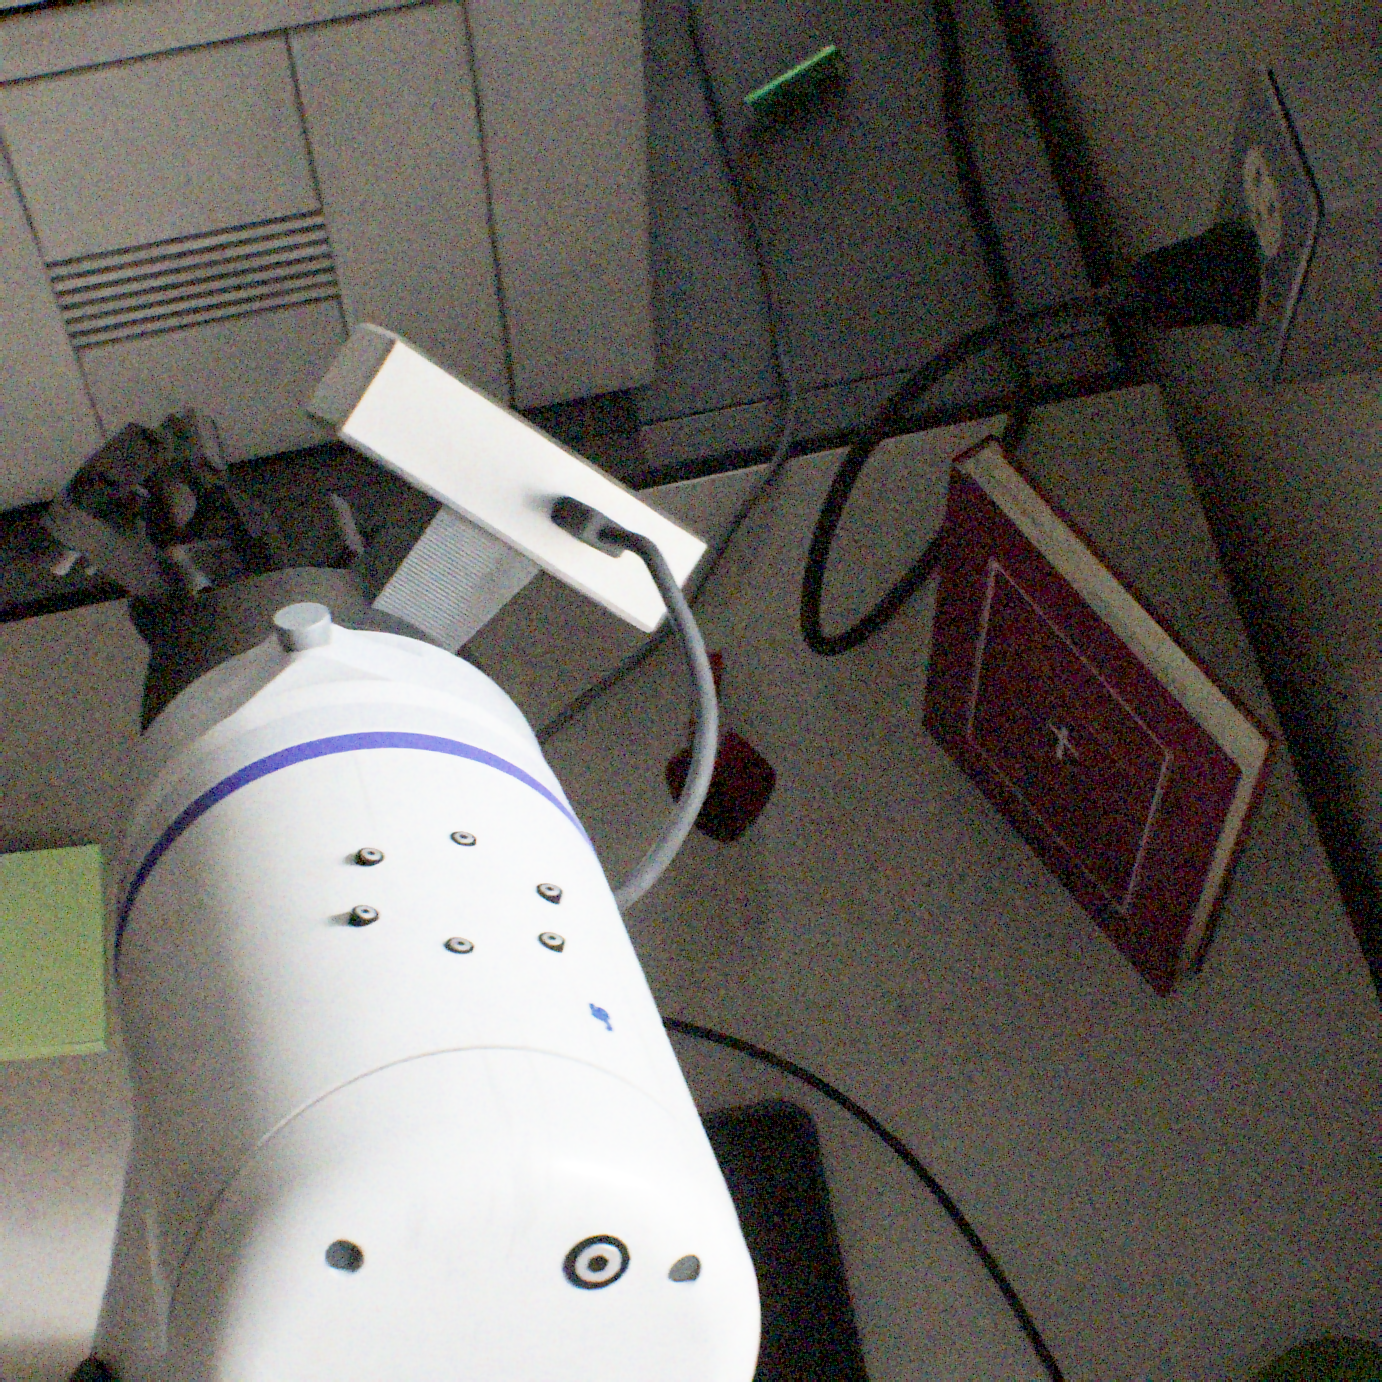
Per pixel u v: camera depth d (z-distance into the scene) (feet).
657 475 4.201
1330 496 3.714
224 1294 1.651
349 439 2.196
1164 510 3.998
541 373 4.127
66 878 3.746
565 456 2.261
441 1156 1.640
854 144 4.419
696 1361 1.721
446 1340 1.673
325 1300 1.642
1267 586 4.055
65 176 3.543
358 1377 1.672
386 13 3.436
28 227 3.612
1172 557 3.967
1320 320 3.272
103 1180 3.619
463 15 3.461
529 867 1.918
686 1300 1.698
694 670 2.100
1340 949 3.727
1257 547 4.062
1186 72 3.921
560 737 3.864
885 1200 3.596
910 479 4.023
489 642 3.925
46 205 3.581
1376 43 3.239
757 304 4.301
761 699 3.884
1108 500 4.005
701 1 4.534
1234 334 3.425
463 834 1.915
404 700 2.072
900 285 4.312
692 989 3.714
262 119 3.534
